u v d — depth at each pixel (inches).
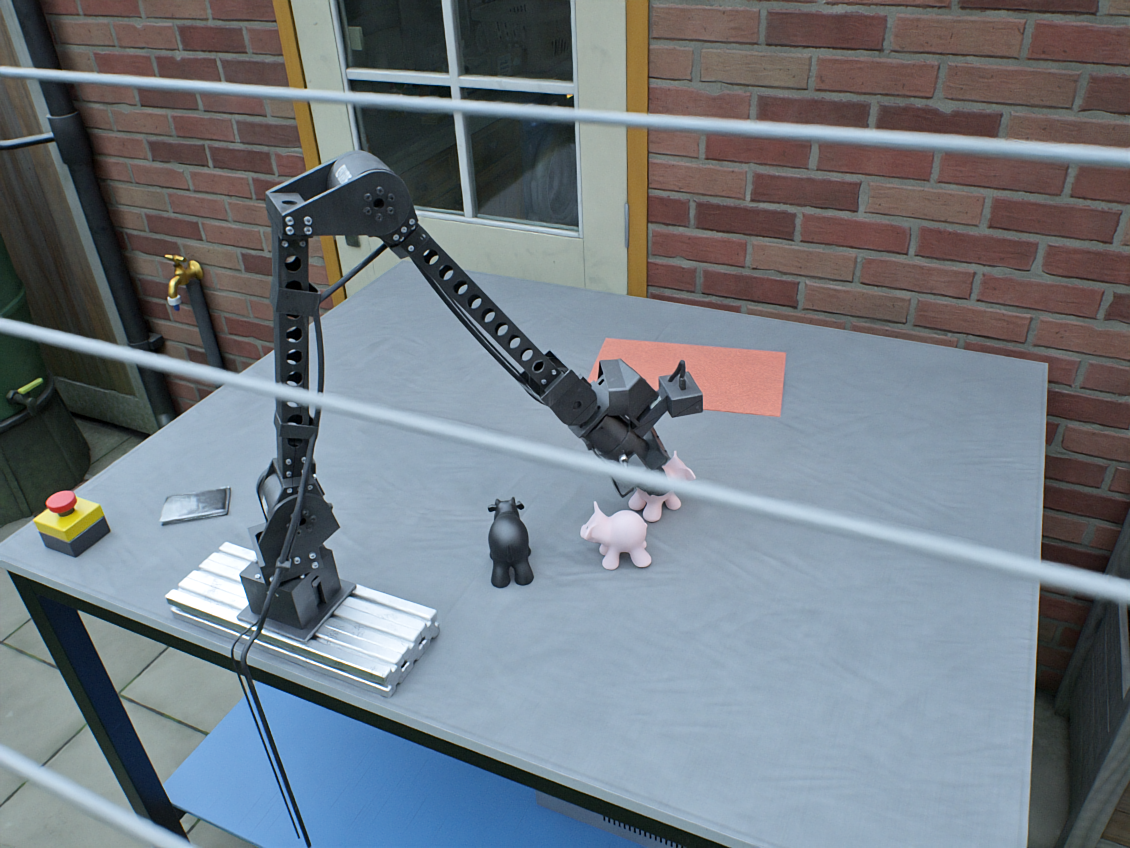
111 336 121.96
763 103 68.23
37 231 116.71
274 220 36.68
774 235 73.38
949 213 66.73
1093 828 66.18
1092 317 66.27
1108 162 8.90
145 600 49.62
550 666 44.66
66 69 96.98
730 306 78.45
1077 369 68.72
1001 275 67.48
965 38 60.34
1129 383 67.61
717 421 61.99
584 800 40.75
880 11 61.64
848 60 64.15
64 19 93.32
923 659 44.03
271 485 43.10
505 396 65.78
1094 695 72.94
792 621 46.47
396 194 36.96
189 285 104.37
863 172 67.80
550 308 77.29
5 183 114.43
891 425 60.75
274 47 84.17
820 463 57.56
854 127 66.38
